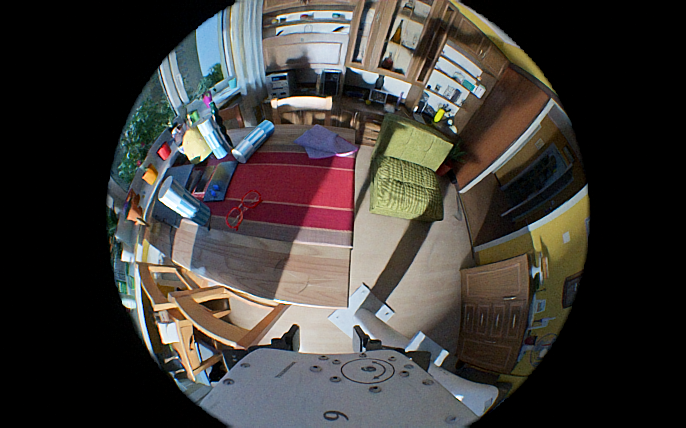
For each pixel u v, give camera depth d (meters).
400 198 1.093
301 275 0.343
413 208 1.112
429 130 1.065
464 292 1.019
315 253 0.372
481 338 0.579
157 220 0.253
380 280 1.072
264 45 0.508
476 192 1.785
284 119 1.334
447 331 0.912
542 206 0.963
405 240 1.243
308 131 0.505
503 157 0.885
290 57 0.728
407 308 0.997
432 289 1.086
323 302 0.324
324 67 0.892
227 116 0.527
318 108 0.618
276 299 0.305
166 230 0.272
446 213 1.459
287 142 0.522
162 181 0.279
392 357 0.052
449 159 1.597
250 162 0.456
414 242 1.249
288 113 1.267
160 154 0.253
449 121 1.462
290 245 0.369
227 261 0.313
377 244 1.190
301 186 0.445
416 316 0.972
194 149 0.321
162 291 0.289
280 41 0.522
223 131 0.353
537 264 0.426
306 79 1.210
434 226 1.357
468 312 0.875
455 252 1.275
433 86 1.140
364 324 0.671
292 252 0.363
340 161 0.511
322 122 1.424
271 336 0.752
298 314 0.875
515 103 0.412
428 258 1.205
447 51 0.590
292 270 0.344
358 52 0.889
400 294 1.042
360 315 0.820
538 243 0.460
